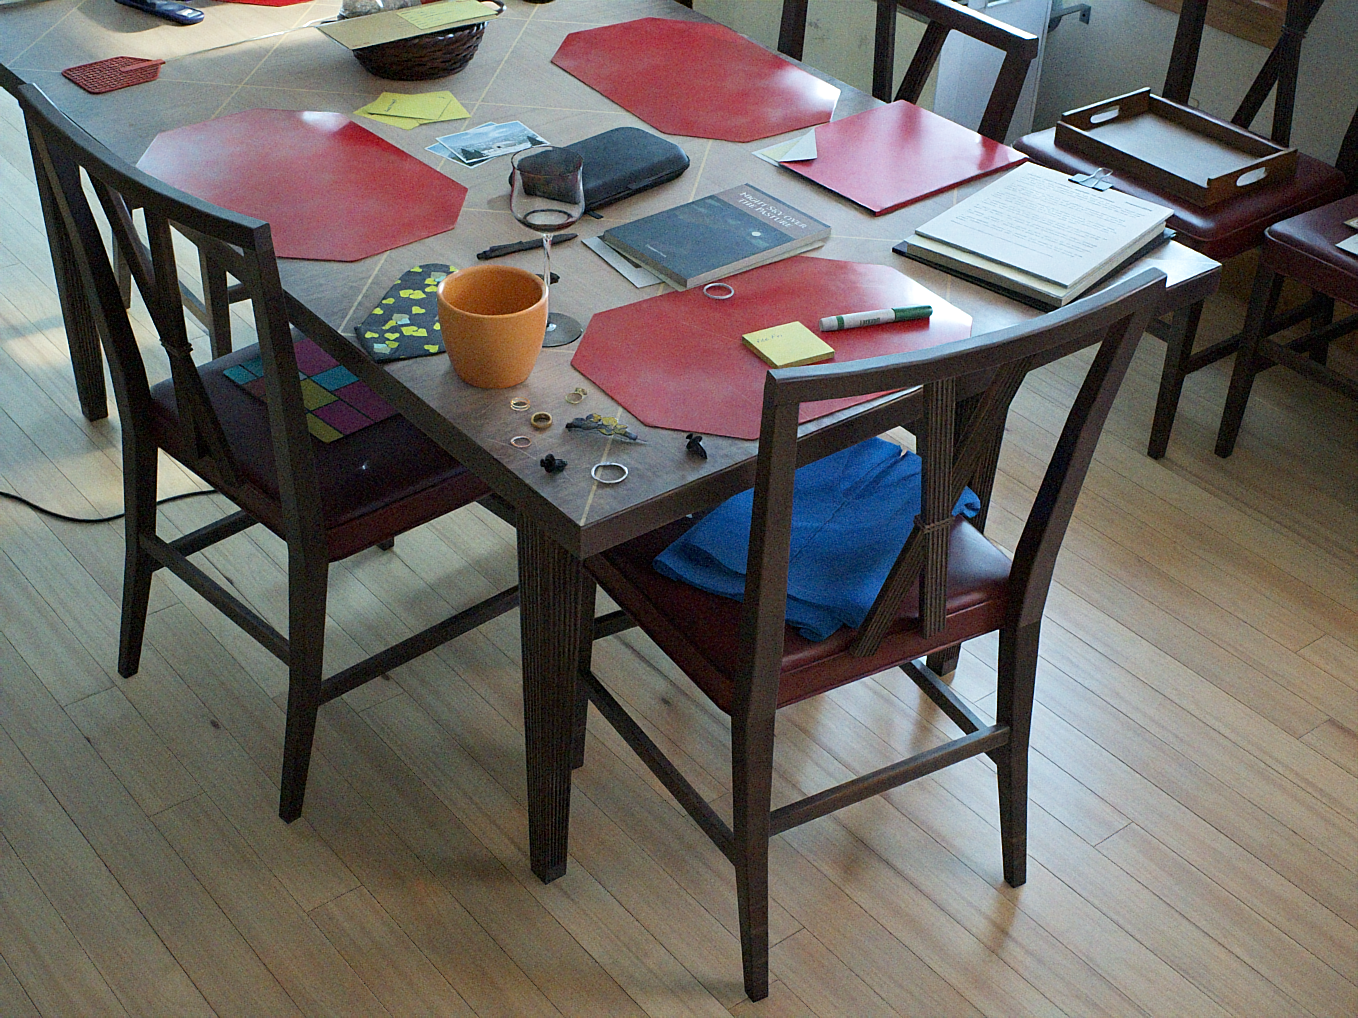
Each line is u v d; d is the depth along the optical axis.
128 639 2.775
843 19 3.933
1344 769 2.758
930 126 2.704
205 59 2.810
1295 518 3.285
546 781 2.389
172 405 2.577
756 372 2.129
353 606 2.971
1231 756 2.770
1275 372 3.699
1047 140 3.428
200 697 2.780
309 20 2.958
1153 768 2.741
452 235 2.378
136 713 2.745
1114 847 2.606
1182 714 2.843
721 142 2.647
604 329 2.194
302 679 2.472
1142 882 2.553
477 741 2.726
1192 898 2.533
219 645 2.879
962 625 2.321
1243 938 2.479
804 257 2.365
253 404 2.579
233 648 2.875
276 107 2.679
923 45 2.805
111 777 2.635
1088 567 3.141
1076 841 2.612
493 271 2.103
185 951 2.384
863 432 2.091
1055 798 2.680
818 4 3.978
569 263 2.330
